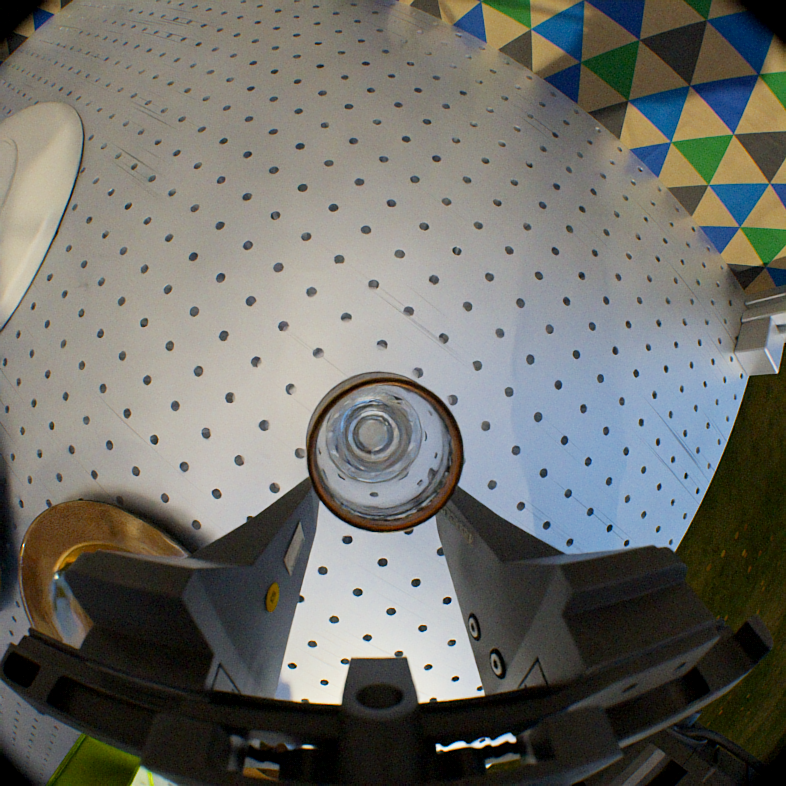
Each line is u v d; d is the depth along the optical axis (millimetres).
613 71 163
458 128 199
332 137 189
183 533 176
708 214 208
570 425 203
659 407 213
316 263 187
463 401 195
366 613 187
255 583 66
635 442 210
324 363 187
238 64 181
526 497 199
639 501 210
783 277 183
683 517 220
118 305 172
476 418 196
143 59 170
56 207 157
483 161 205
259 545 73
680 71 126
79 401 168
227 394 183
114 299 172
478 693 195
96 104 166
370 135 192
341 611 185
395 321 192
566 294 204
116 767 127
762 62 74
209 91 179
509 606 64
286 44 185
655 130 183
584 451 204
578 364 204
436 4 186
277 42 184
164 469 175
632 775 76
